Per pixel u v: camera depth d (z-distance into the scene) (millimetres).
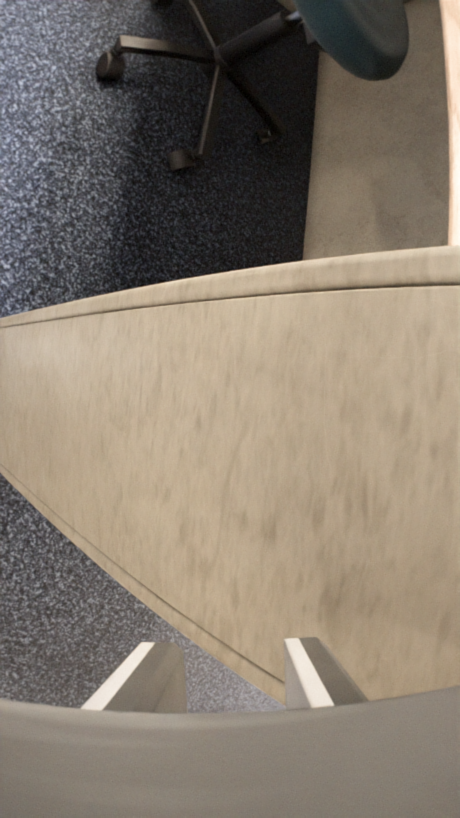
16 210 663
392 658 100
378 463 107
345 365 115
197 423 158
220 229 986
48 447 266
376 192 1036
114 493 201
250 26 958
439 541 94
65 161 707
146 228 850
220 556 147
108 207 784
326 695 53
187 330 165
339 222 1118
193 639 157
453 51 173
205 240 960
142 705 52
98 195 765
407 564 100
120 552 197
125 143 784
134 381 191
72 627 822
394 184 999
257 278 140
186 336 165
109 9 691
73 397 239
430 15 888
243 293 145
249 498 138
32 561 754
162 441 174
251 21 957
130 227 825
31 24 595
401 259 104
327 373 119
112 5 693
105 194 775
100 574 863
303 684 58
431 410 98
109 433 206
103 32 697
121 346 201
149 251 863
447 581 92
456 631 89
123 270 828
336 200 1125
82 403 230
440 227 917
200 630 154
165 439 172
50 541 779
